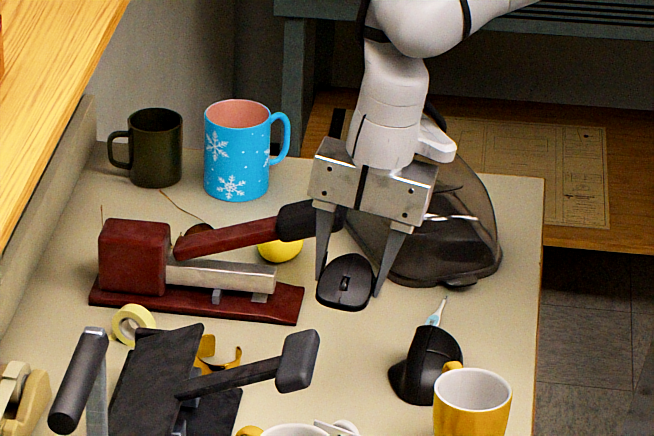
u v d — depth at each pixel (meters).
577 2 3.384
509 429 2.204
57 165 2.601
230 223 2.616
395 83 1.910
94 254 2.554
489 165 3.969
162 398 2.091
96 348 1.663
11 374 2.186
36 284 2.493
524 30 3.438
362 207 2.022
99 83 2.896
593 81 4.222
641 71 4.184
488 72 4.264
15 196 1.483
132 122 2.694
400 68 1.918
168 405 2.072
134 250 2.397
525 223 2.600
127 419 2.086
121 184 2.715
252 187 2.656
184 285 2.433
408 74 1.914
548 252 4.239
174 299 2.431
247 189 2.654
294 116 3.667
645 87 4.204
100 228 2.612
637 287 4.109
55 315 2.429
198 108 3.914
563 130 4.093
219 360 2.336
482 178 2.708
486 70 4.262
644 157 3.986
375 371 2.309
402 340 2.364
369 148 1.960
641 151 4.009
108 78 2.960
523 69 4.241
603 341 3.937
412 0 1.848
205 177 2.679
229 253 2.549
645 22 3.380
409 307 2.428
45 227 2.553
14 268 2.405
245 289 2.415
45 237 2.559
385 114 1.932
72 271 2.518
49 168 2.595
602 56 4.182
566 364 3.869
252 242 2.364
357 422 2.222
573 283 4.128
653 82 4.193
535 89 4.264
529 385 2.278
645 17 3.374
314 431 2.038
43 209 2.529
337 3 3.485
